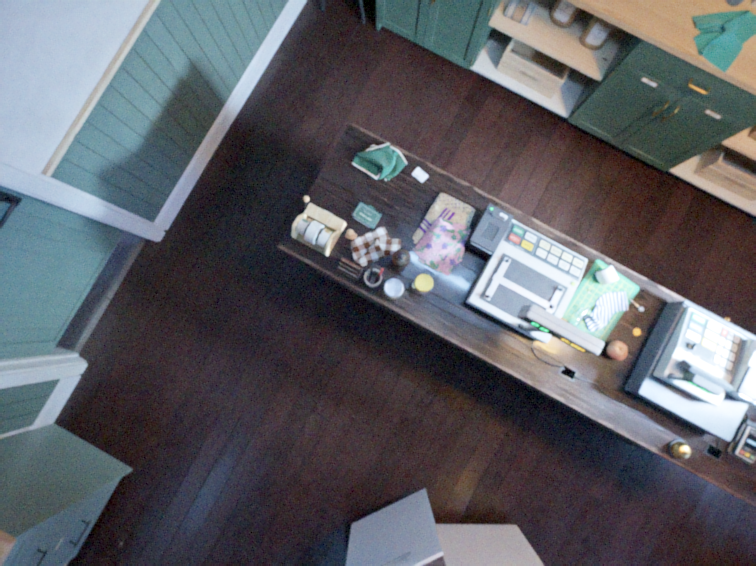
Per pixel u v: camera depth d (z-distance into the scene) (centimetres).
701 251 273.1
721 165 247.0
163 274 272.4
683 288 271.4
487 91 281.0
